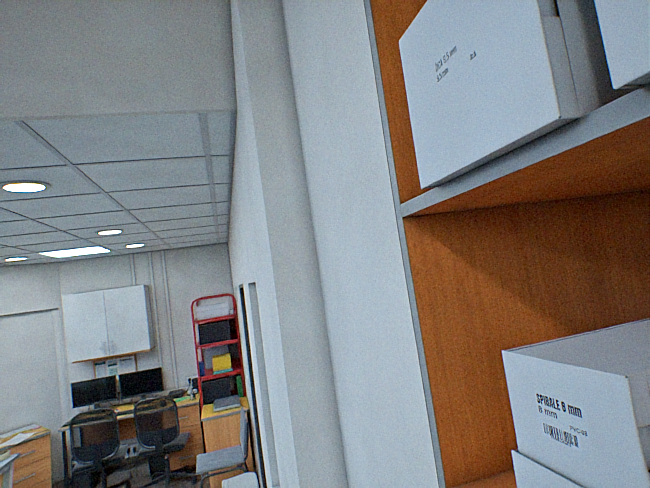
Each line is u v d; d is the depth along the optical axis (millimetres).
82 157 1953
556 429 369
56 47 1353
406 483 710
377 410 813
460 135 408
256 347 2327
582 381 337
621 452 309
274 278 1132
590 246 681
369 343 812
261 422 2546
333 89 850
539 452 395
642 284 699
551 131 328
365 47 666
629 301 688
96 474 5147
